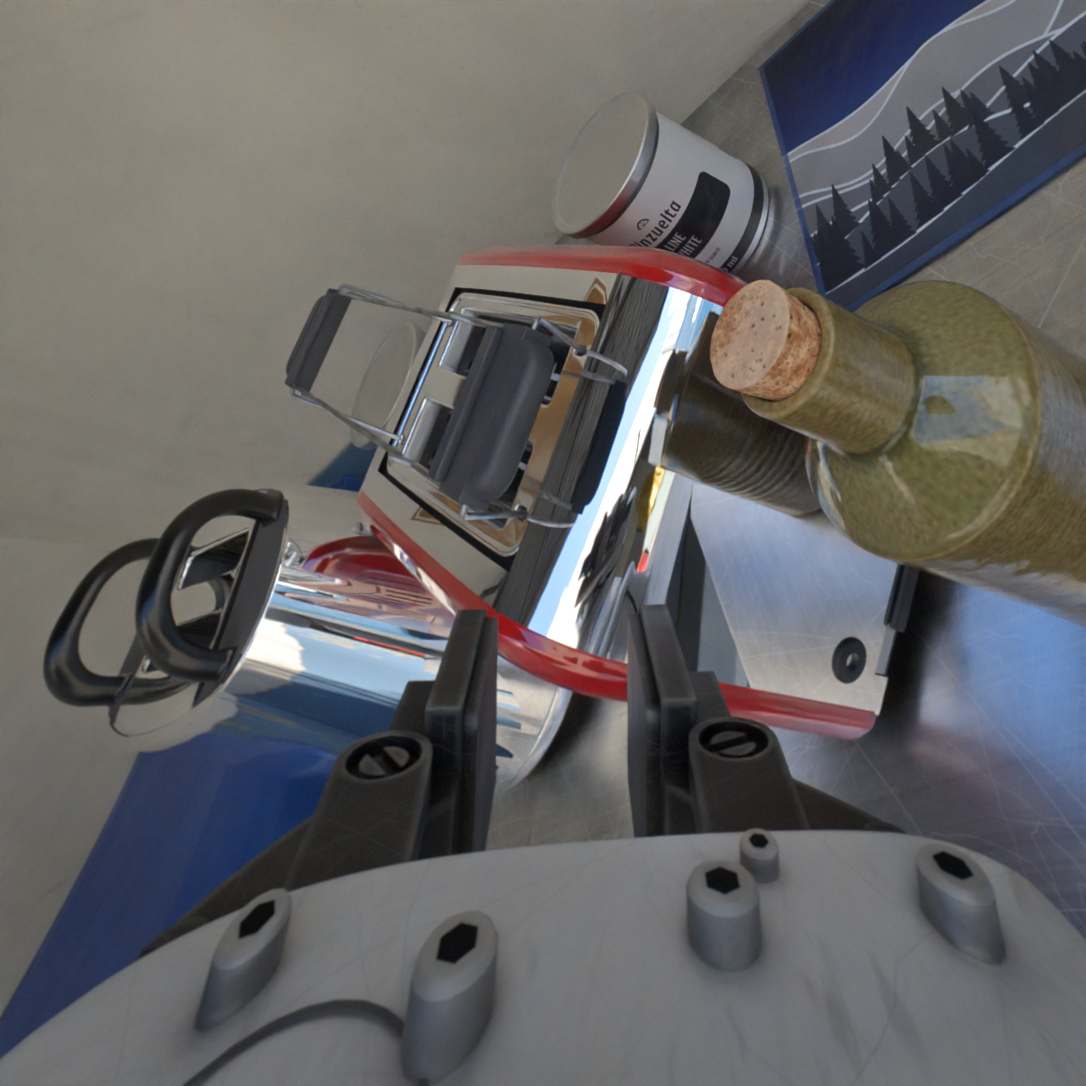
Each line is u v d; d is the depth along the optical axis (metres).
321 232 0.833
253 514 0.475
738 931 0.067
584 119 0.758
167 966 0.076
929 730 0.346
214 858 0.772
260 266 0.860
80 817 1.113
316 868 0.090
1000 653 0.338
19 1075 0.074
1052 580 0.225
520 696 0.479
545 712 0.484
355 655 0.442
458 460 0.264
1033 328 0.229
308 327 0.465
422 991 0.063
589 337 0.337
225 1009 0.070
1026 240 0.418
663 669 0.127
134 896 0.854
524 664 0.289
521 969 0.067
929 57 0.531
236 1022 0.069
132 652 0.595
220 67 0.698
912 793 0.340
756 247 0.584
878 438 0.210
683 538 0.306
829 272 0.514
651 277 0.329
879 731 0.362
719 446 0.319
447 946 0.065
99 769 1.135
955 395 0.209
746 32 0.707
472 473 0.251
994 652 0.340
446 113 0.744
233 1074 0.066
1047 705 0.316
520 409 0.252
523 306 0.391
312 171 0.779
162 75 0.699
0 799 1.093
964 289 0.234
